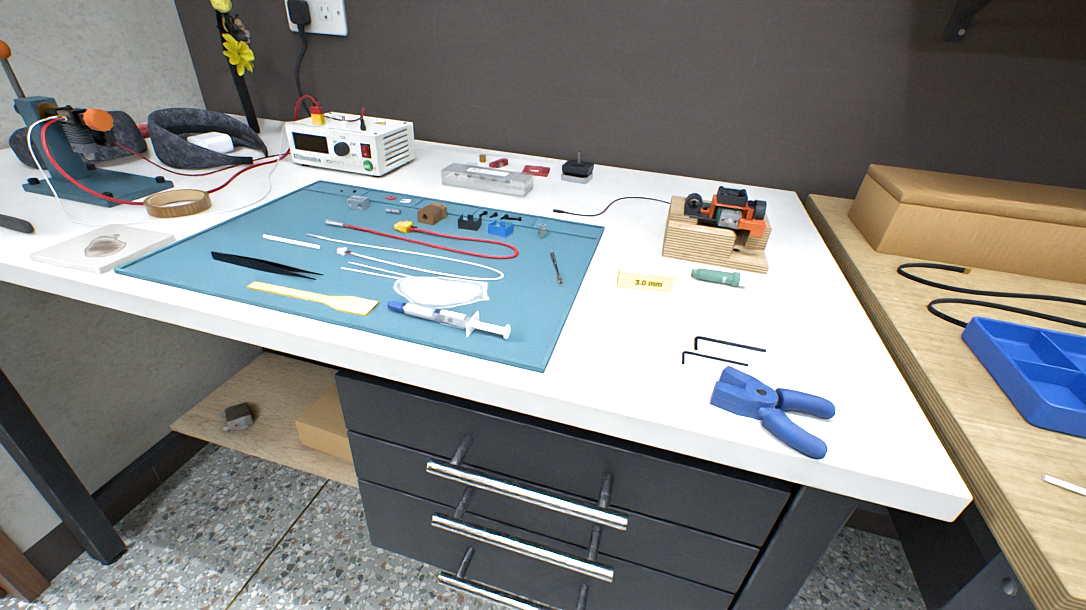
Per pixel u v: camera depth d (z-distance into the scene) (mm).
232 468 1146
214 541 994
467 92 849
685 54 727
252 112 834
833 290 489
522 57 794
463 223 554
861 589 989
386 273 458
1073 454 314
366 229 535
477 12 779
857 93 692
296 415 1077
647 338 397
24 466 781
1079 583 239
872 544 1076
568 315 420
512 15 766
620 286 465
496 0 762
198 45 951
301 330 378
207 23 922
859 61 673
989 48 629
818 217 699
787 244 584
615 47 749
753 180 790
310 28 863
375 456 484
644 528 422
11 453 768
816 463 298
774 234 609
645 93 769
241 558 968
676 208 564
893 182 573
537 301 431
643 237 576
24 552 859
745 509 376
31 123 558
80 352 881
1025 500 280
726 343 395
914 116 687
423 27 814
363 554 989
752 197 732
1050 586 245
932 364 390
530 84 812
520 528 479
